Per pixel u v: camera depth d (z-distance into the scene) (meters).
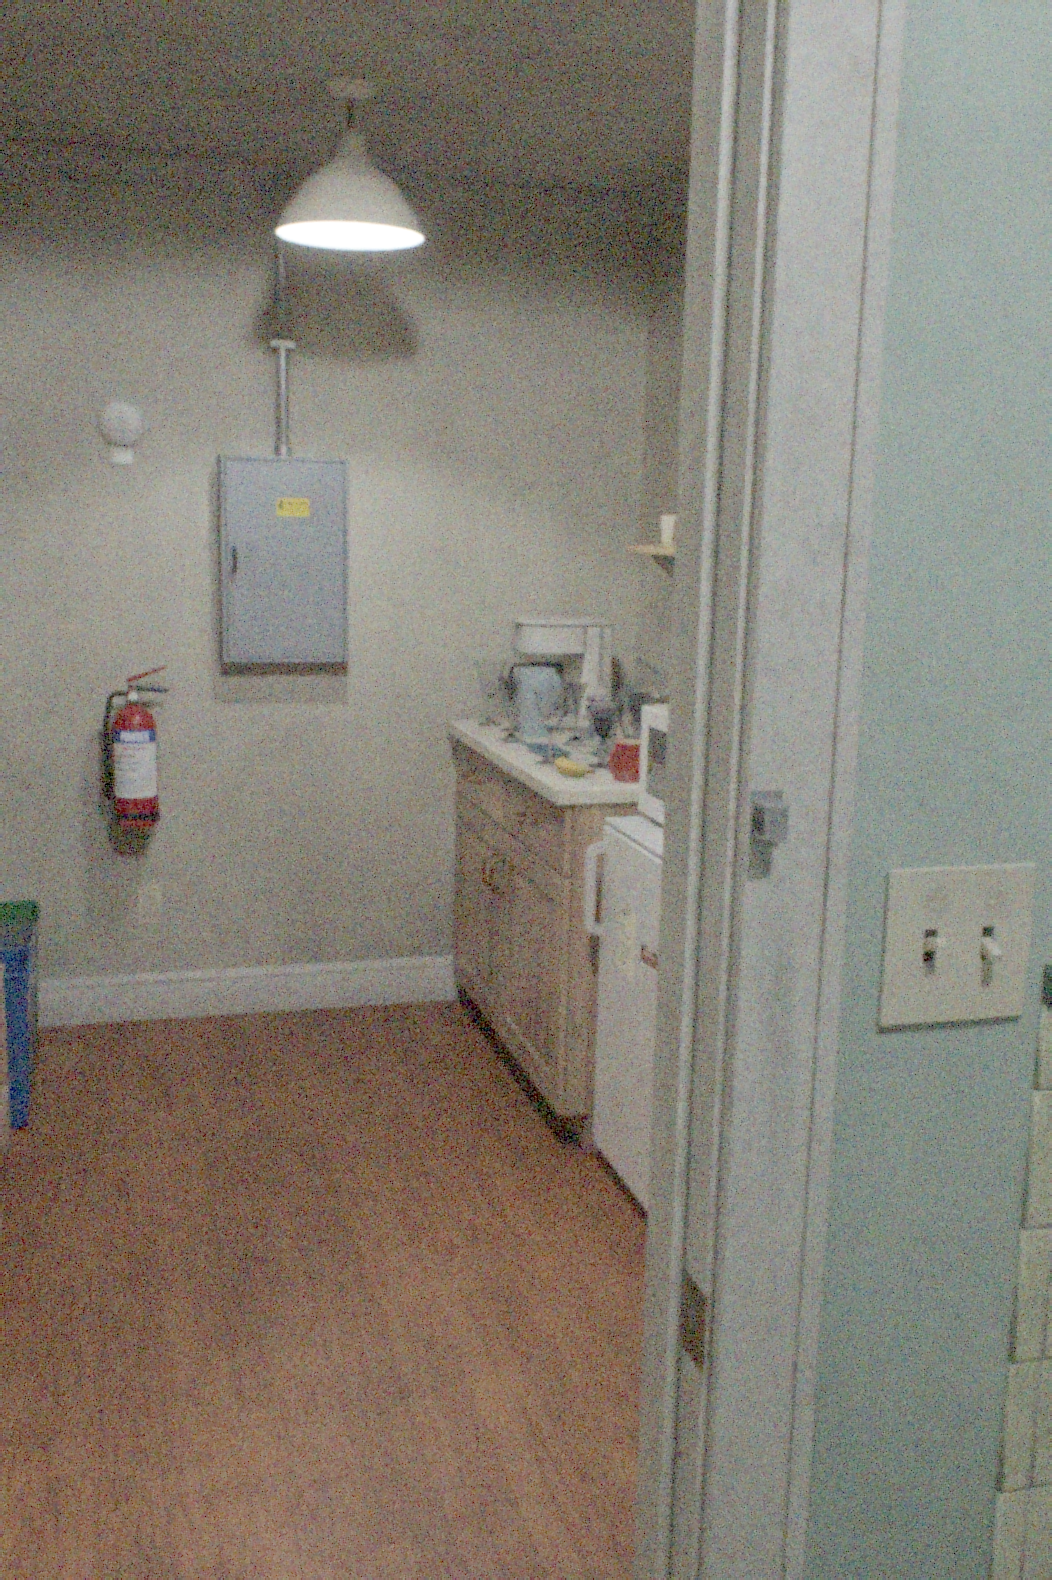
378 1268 3.025
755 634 0.957
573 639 4.308
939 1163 1.091
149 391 4.144
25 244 3.990
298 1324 2.810
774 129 0.909
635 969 3.210
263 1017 4.503
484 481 4.448
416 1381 2.635
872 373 0.938
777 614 0.956
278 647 4.276
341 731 4.470
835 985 1.014
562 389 4.461
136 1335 2.759
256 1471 2.378
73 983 4.379
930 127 0.941
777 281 0.915
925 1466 1.140
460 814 4.475
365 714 4.481
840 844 0.994
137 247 4.067
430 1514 2.286
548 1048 3.633
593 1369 2.686
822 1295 1.085
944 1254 1.108
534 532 4.519
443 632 4.499
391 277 4.265
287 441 4.219
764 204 0.921
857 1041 1.053
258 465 4.168
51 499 4.126
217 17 2.862
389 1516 2.279
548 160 3.945
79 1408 2.532
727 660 0.987
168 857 4.399
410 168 4.076
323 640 4.308
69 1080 3.973
